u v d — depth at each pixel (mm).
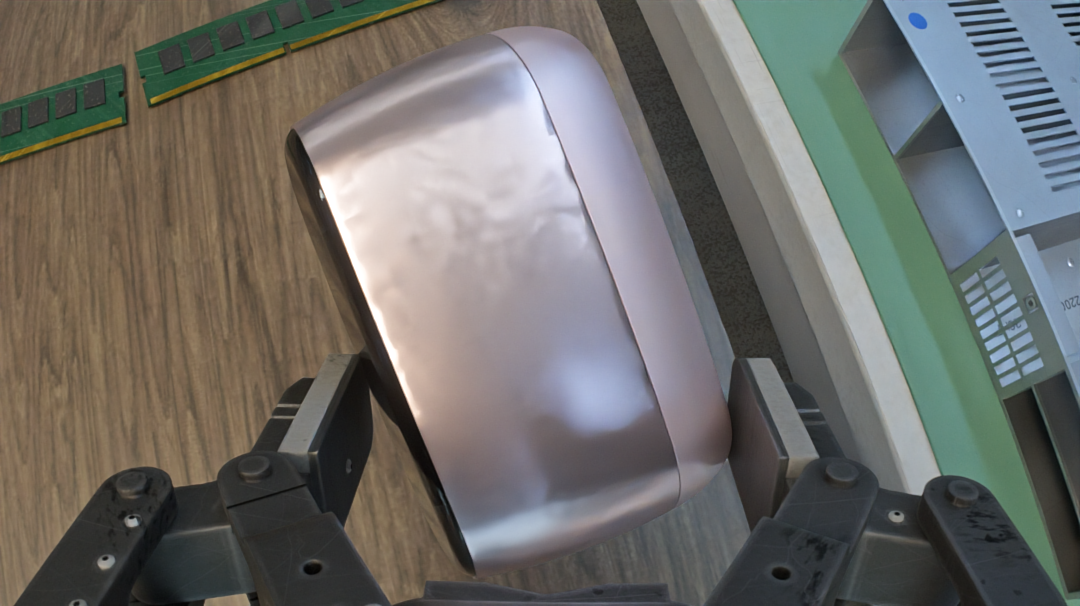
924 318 277
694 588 249
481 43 145
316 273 281
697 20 335
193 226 285
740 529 257
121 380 261
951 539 100
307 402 138
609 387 140
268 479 115
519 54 142
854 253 286
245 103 307
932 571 109
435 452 134
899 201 295
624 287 142
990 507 106
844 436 306
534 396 137
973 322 274
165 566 111
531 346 137
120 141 297
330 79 313
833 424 313
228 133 301
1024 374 250
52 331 265
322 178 132
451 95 136
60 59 311
